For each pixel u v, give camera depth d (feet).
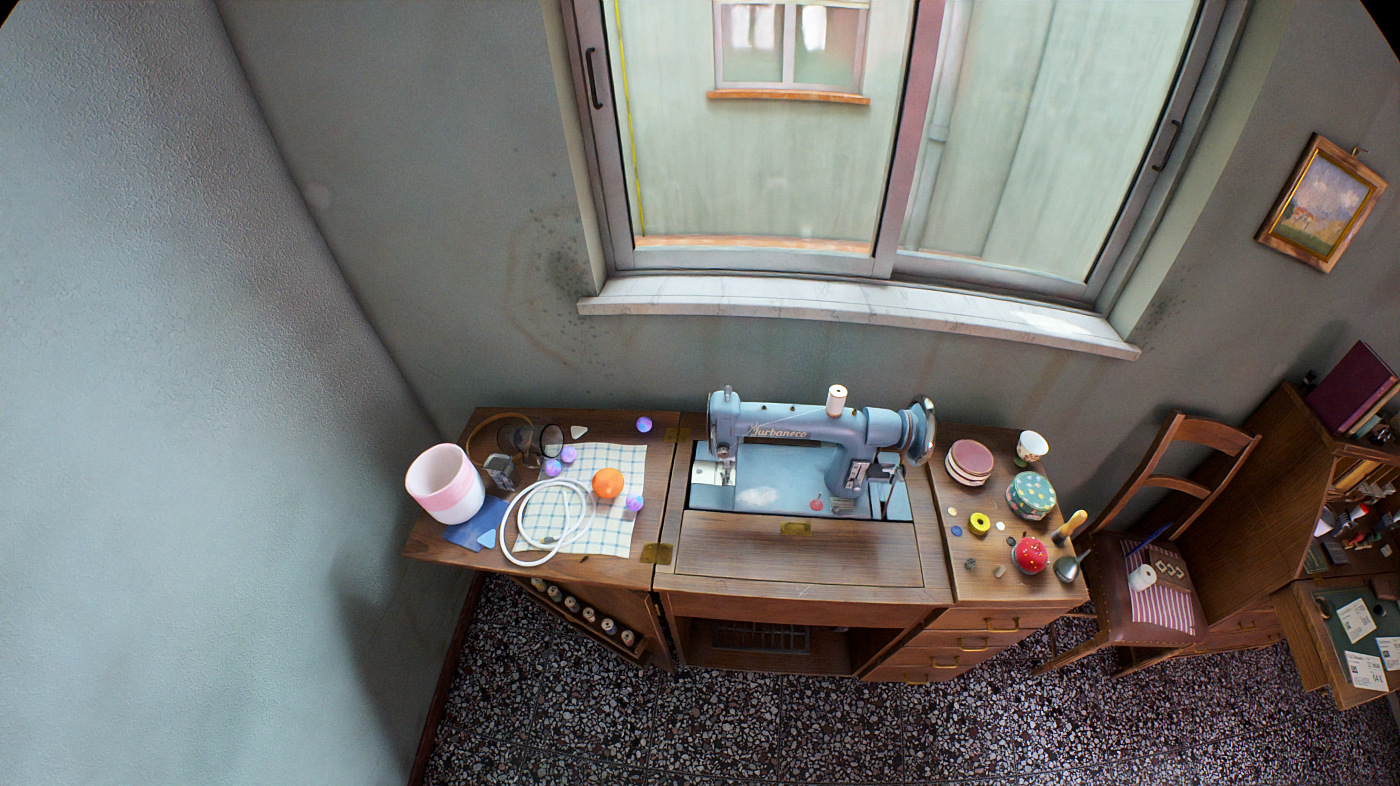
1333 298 1.591
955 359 2.968
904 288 2.871
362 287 2.972
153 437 1.606
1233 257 1.762
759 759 4.044
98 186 1.039
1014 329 2.576
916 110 1.979
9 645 0.797
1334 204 1.171
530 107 1.964
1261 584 2.408
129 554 1.468
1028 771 3.605
